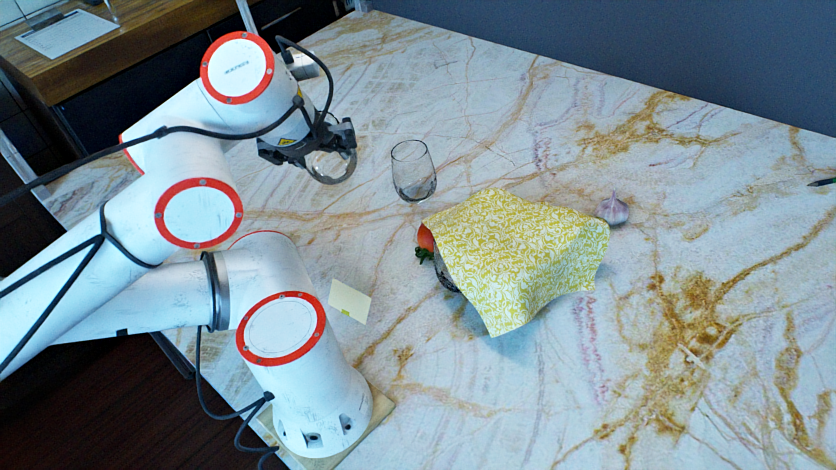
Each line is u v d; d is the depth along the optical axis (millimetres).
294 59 766
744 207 1061
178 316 787
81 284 549
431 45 1684
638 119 1292
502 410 856
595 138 1268
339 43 1785
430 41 1702
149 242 551
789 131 1187
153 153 572
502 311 887
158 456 1833
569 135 1290
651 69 1346
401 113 1457
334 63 1699
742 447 766
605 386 858
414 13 1794
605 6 1332
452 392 890
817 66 1098
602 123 1302
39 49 1671
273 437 883
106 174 1471
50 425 1978
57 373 2079
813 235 992
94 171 1490
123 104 1772
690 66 1275
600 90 1393
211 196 540
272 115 642
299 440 820
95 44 1644
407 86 1544
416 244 1125
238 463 1775
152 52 1748
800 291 919
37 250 1793
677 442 784
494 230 952
